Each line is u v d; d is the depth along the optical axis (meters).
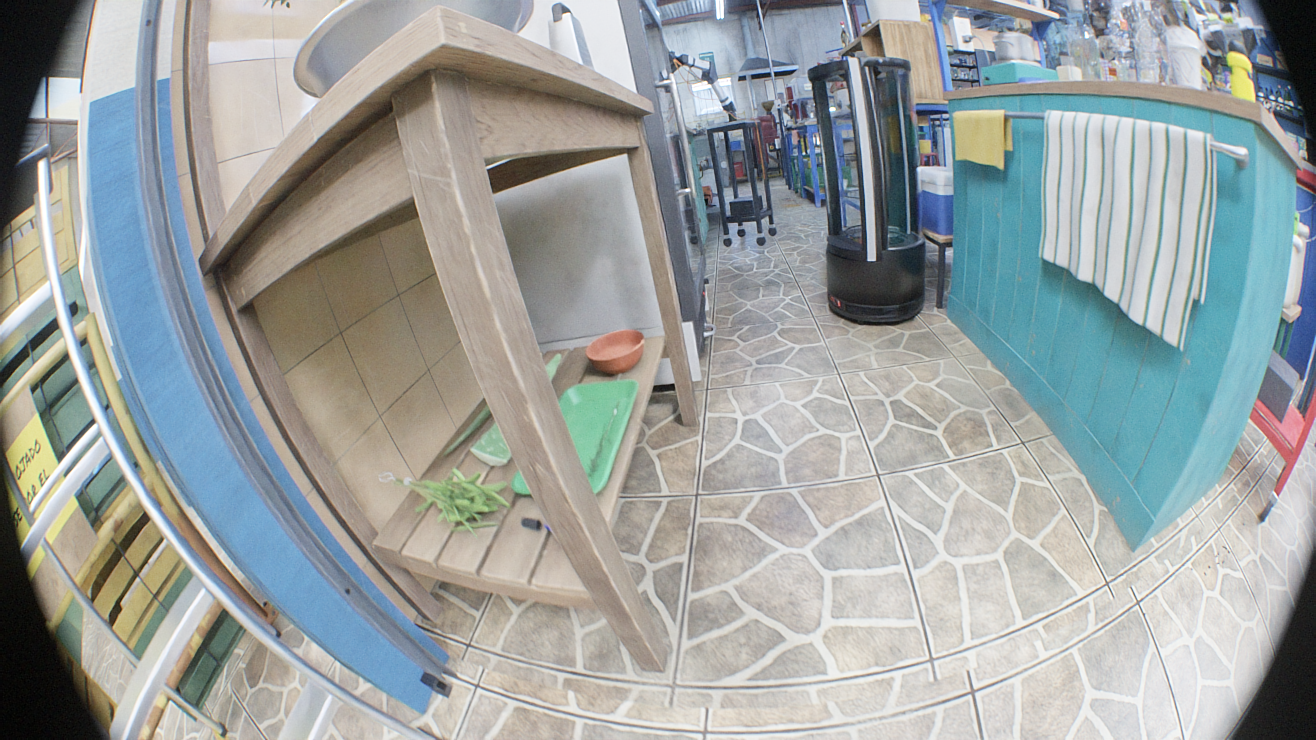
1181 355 0.265
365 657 0.406
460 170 0.238
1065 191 0.521
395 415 0.765
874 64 0.997
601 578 0.413
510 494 0.635
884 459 0.861
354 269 0.674
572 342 1.300
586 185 1.064
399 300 0.810
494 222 0.279
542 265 1.192
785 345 1.459
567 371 1.012
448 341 0.981
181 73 0.173
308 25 0.430
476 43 0.205
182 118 0.210
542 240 1.155
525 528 0.560
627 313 1.225
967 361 1.085
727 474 0.959
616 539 0.845
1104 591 0.328
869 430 0.962
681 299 1.183
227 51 0.257
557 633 0.645
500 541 0.541
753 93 6.309
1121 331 0.443
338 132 0.219
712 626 0.617
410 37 0.170
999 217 0.886
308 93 0.283
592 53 0.891
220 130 0.302
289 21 0.376
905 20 1.234
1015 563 0.498
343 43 0.216
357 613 0.427
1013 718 0.268
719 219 4.025
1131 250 0.360
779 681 0.494
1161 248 0.274
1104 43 1.614
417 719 0.453
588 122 0.521
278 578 0.309
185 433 0.216
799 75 6.373
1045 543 0.493
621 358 0.888
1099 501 0.482
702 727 0.451
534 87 0.353
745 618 0.617
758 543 0.759
